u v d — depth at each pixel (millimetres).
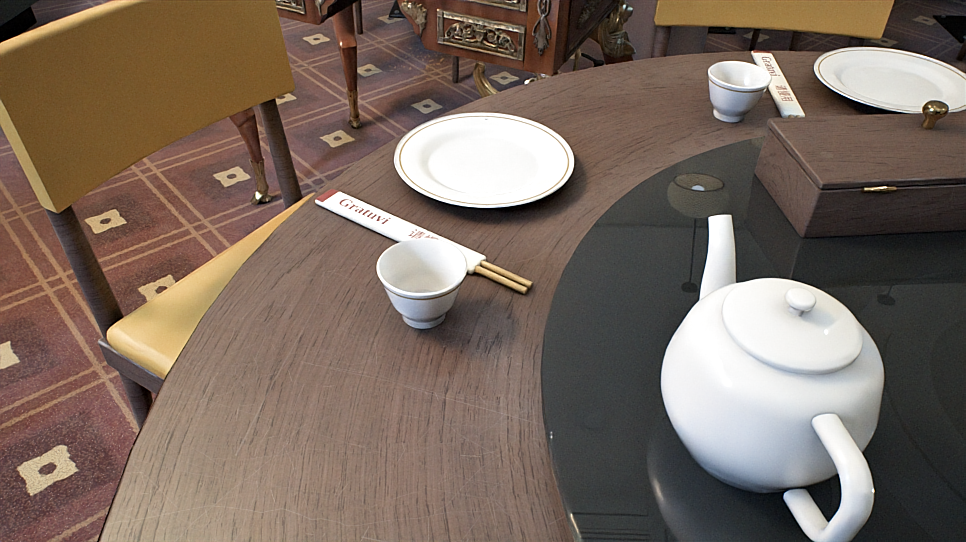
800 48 2938
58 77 858
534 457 509
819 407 389
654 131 866
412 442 516
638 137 855
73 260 957
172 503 476
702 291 514
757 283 438
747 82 896
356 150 2267
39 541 1263
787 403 391
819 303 421
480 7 1419
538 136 818
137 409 1133
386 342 591
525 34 1412
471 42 1471
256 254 673
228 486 487
